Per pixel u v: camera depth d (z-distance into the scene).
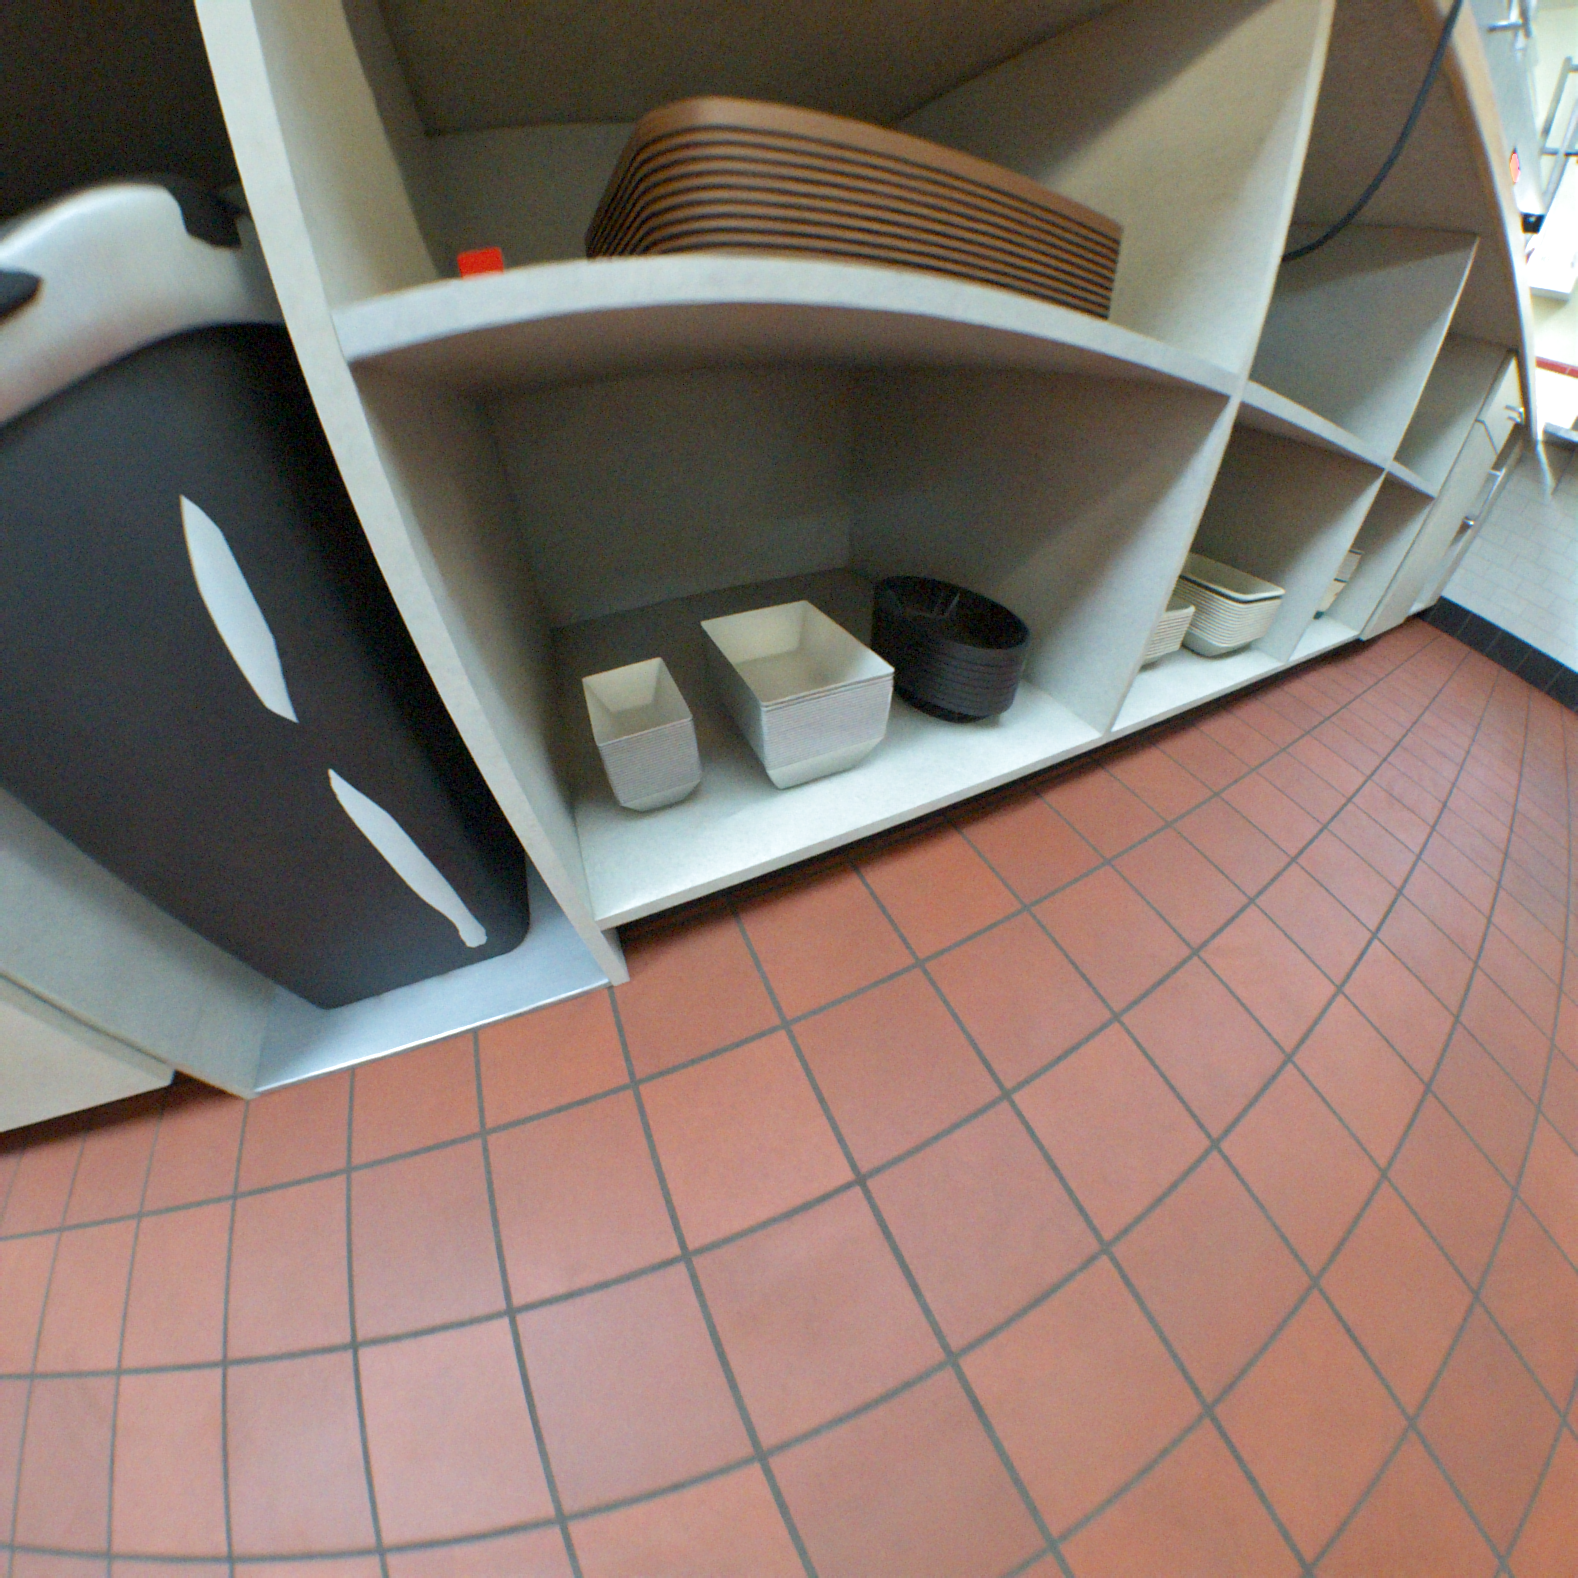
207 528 0.159
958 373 0.528
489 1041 0.433
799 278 0.162
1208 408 0.298
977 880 0.552
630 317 0.175
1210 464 0.320
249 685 0.218
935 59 0.252
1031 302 0.194
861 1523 0.176
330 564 0.226
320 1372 0.214
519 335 0.169
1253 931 0.468
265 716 0.234
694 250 0.186
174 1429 0.147
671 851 0.448
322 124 0.083
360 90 0.112
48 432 0.092
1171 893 0.518
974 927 0.509
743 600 0.860
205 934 0.302
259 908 0.314
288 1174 0.320
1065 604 0.538
